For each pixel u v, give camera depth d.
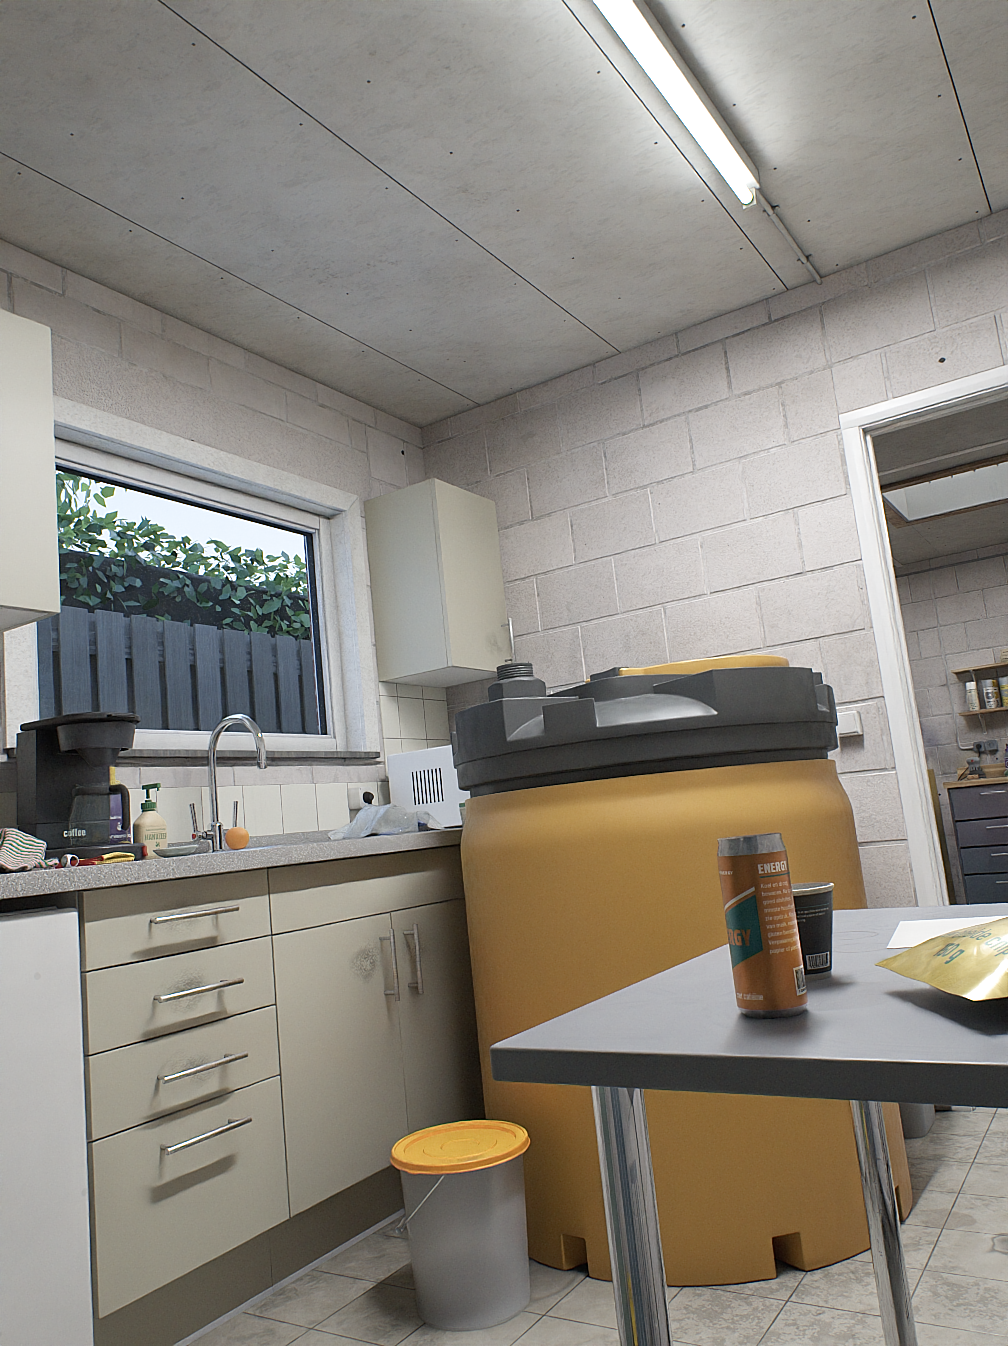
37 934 1.707
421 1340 1.822
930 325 2.974
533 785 2.202
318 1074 2.206
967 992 0.661
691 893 2.021
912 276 3.013
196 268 2.758
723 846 0.777
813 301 3.172
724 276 3.088
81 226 2.527
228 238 2.639
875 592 3.001
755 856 0.759
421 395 3.698
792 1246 1.956
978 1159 2.410
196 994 1.974
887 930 1.145
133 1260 1.769
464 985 2.698
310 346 3.252
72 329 2.686
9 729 2.326
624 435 3.508
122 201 2.449
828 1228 1.958
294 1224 2.162
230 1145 1.981
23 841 1.778
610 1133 0.746
